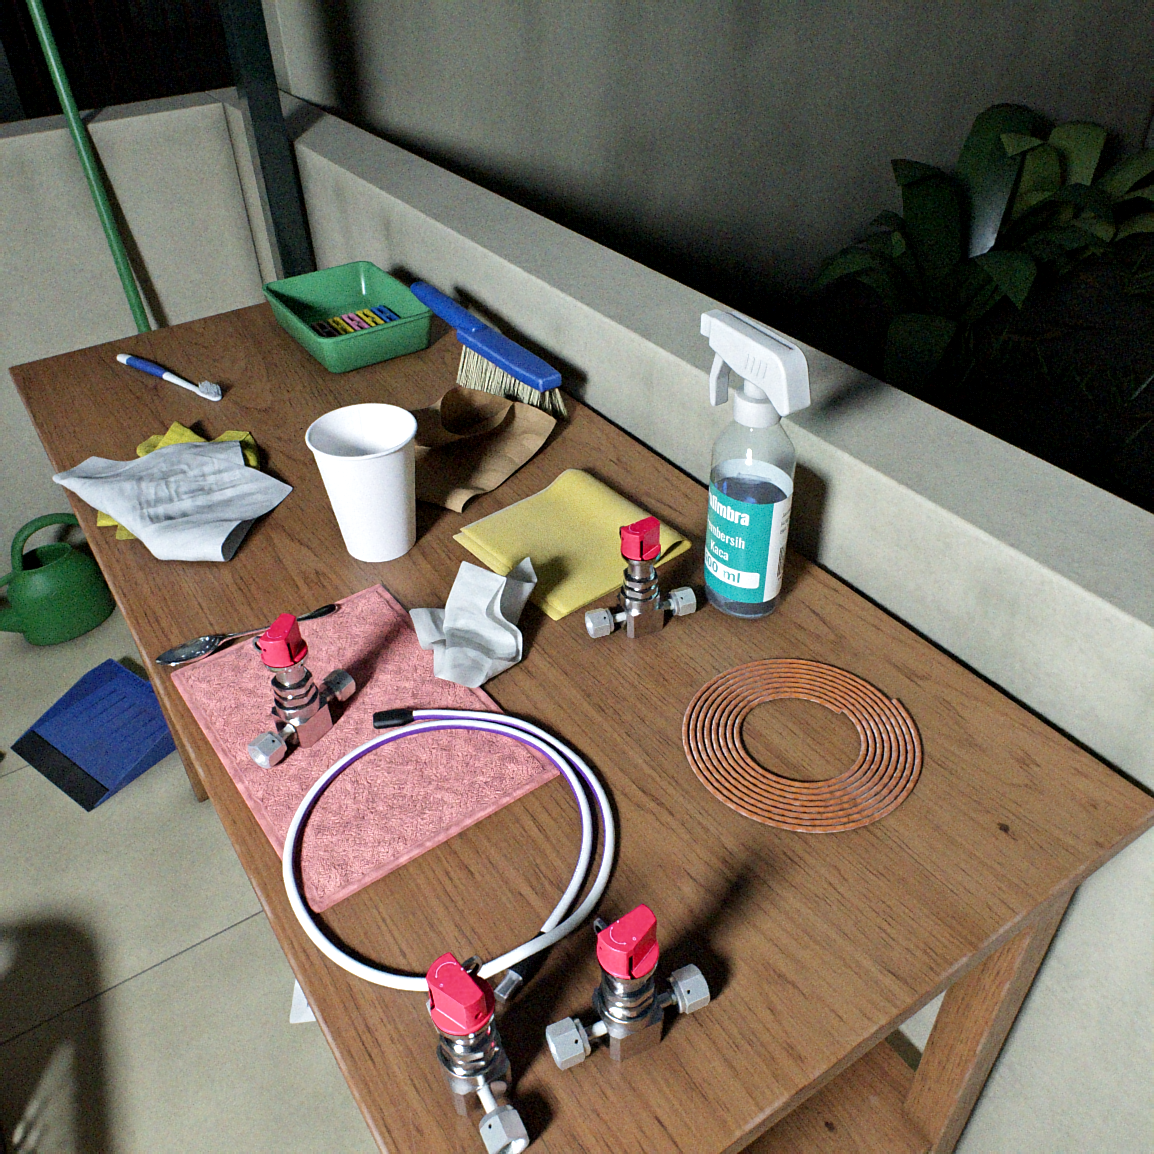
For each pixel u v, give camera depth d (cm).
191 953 140.3
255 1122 121.8
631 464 97.4
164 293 193.1
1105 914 72.8
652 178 242.9
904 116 279.4
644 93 229.8
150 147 179.1
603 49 218.6
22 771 168.1
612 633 77.8
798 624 78.0
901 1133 90.5
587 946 56.6
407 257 136.8
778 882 59.5
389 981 54.5
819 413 84.0
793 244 280.4
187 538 85.8
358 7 186.6
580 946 56.6
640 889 59.4
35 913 146.1
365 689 73.1
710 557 77.6
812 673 73.1
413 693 72.6
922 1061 86.2
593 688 73.0
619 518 87.8
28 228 174.8
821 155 269.5
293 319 116.0
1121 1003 74.6
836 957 55.6
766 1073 50.6
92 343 190.3
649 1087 50.2
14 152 168.0
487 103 210.1
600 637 77.4
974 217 262.9
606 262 112.8
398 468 80.7
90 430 106.0
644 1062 51.3
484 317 123.5
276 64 189.0
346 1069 51.4
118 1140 120.5
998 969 73.2
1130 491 214.4
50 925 144.4
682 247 258.8
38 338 184.6
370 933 57.6
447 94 204.4
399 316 124.8
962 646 75.3
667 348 94.7
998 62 289.6
